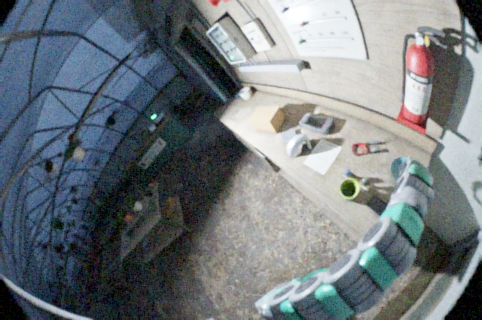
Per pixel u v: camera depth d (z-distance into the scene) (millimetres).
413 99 263
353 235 941
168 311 1373
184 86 6139
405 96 313
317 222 1299
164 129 3950
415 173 165
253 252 1491
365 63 452
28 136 1053
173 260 2034
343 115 831
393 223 131
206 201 2440
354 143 693
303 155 873
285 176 1759
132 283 2165
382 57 349
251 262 1422
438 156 294
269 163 1735
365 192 530
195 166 3283
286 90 1228
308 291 154
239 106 1730
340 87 721
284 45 800
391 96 438
